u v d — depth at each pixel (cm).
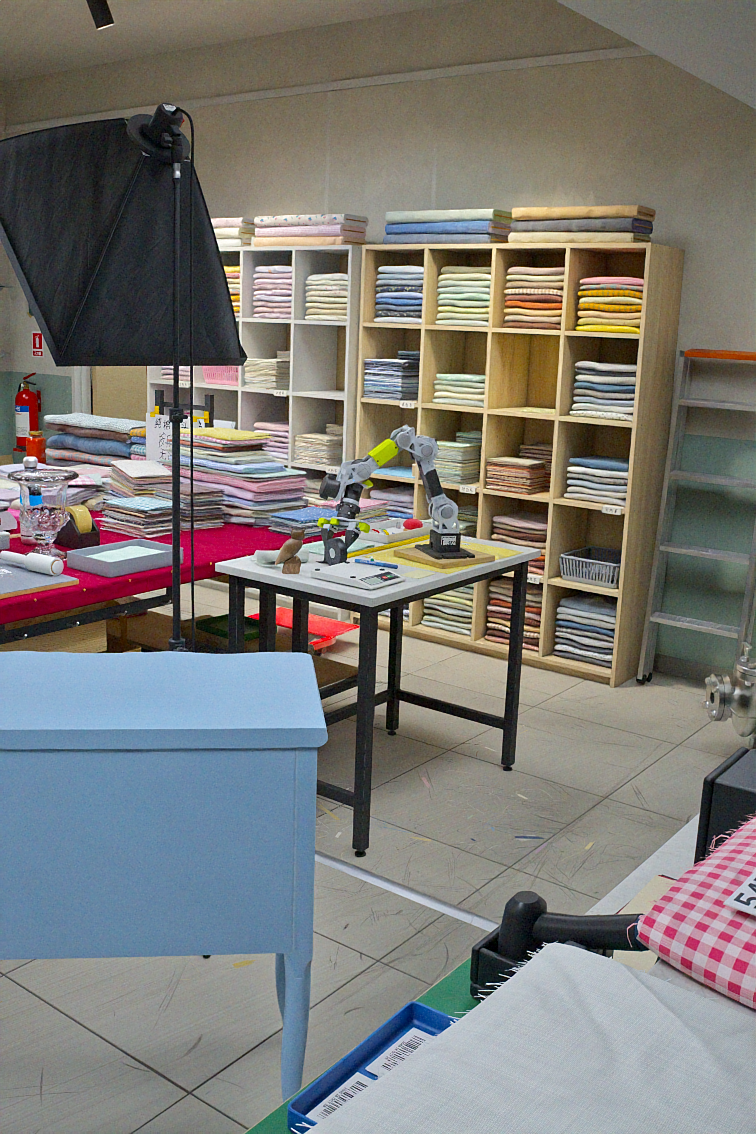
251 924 184.2
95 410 707.6
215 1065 217.9
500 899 286.8
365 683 295.2
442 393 494.2
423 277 491.9
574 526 483.5
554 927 109.6
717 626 444.8
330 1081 98.3
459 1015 110.9
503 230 475.3
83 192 246.7
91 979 244.6
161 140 238.9
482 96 492.5
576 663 471.8
